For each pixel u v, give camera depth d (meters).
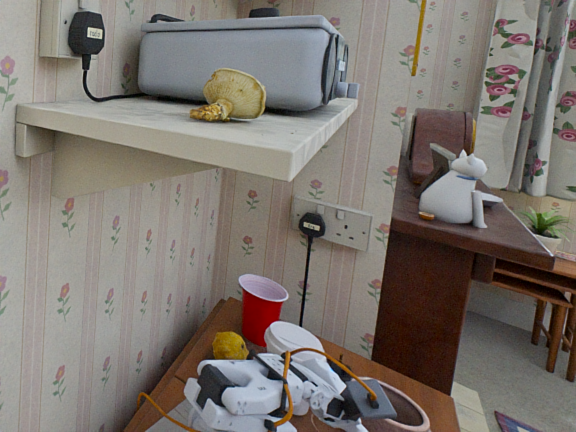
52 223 0.494
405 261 0.814
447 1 2.075
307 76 0.398
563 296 1.653
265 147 0.242
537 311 1.802
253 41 0.433
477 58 2.006
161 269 0.784
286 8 0.912
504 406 1.462
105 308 0.623
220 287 1.052
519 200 1.925
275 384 0.463
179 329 0.904
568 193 1.717
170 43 0.505
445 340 0.776
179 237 0.842
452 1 2.062
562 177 1.737
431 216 0.777
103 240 0.596
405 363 0.821
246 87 0.330
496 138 1.857
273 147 0.240
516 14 1.812
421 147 1.088
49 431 0.538
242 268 1.009
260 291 0.837
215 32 0.467
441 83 2.105
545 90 1.767
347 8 0.830
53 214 0.493
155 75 0.523
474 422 1.335
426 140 1.089
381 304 0.845
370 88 0.807
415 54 0.952
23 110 0.411
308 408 0.632
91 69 0.523
